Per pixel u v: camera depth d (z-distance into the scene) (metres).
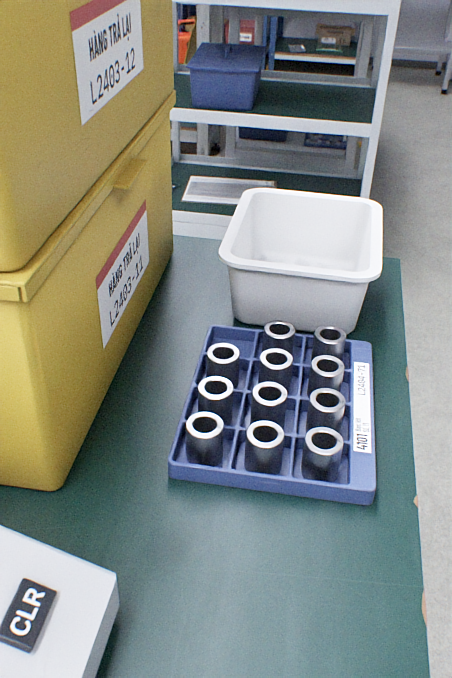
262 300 0.559
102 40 0.398
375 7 1.698
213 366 0.492
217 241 0.707
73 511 0.414
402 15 4.295
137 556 0.389
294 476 0.439
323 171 2.486
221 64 1.978
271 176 2.453
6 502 0.419
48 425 0.392
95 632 0.315
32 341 0.355
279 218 0.656
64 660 0.300
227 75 1.959
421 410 1.687
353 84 2.286
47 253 0.349
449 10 4.088
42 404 0.381
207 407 0.461
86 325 0.436
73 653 0.304
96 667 0.322
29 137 0.320
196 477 0.433
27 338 0.352
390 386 0.521
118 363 0.523
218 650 0.345
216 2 1.756
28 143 0.320
